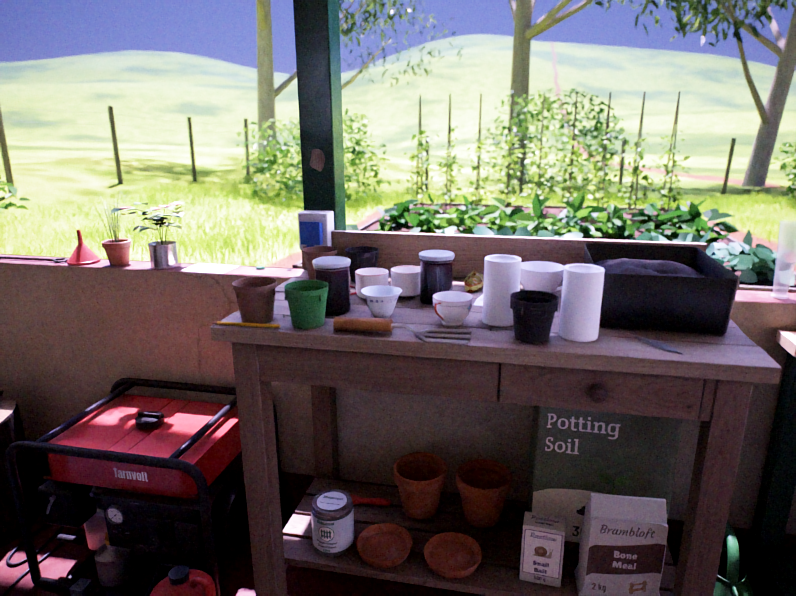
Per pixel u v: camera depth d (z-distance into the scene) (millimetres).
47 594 1660
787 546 1677
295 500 1995
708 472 1118
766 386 1561
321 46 1552
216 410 1791
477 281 1478
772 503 1562
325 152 1633
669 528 1738
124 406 1818
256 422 1302
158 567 1539
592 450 1441
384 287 1309
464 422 1778
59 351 2022
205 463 1564
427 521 1628
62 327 1989
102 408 1805
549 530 1355
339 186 1697
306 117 1615
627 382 1100
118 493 1564
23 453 1932
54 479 1619
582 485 1474
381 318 1176
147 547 1576
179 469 1448
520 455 1771
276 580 1429
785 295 1562
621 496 1321
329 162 1638
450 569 1439
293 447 1934
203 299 1843
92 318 1952
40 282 1954
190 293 1847
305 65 1575
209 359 1904
